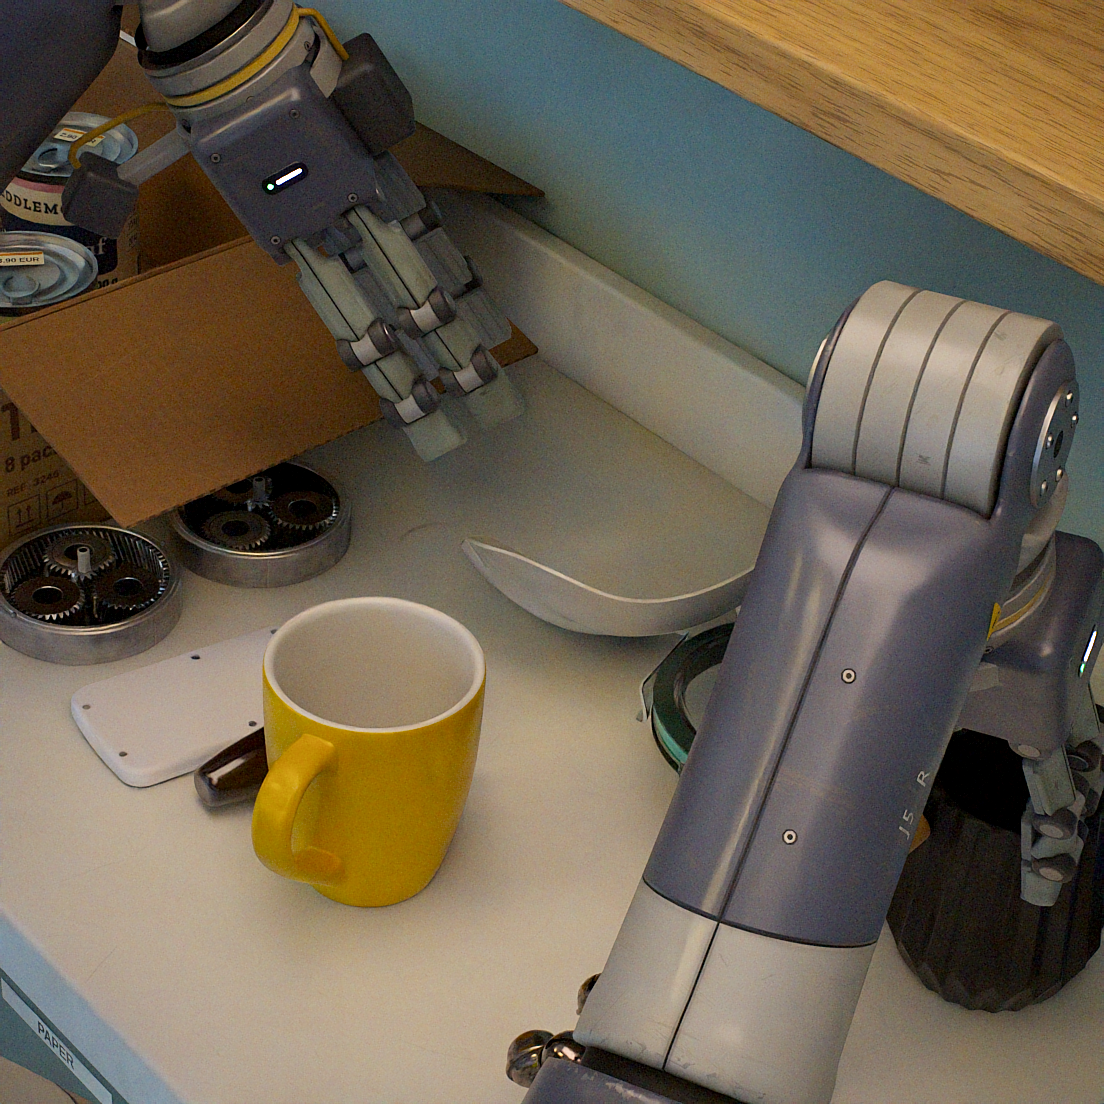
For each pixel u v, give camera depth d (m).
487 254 1.431
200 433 1.158
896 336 0.729
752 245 1.290
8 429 1.203
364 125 1.007
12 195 1.347
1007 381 0.715
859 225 1.227
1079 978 1.060
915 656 0.706
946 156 0.770
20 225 1.353
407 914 1.065
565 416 1.384
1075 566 0.814
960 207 0.773
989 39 0.818
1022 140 0.760
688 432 1.351
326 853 1.037
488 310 1.111
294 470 1.296
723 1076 0.676
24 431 1.211
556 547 1.285
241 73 0.973
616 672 1.206
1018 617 0.798
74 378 1.161
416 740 0.998
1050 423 0.723
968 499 0.723
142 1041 0.998
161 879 1.072
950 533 0.715
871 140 0.791
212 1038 1.001
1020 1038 1.030
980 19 0.830
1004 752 1.042
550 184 1.396
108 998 1.015
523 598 1.167
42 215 1.344
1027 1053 1.023
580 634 1.228
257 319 1.217
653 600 1.096
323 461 1.334
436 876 1.084
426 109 1.457
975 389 0.716
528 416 1.382
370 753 0.997
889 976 1.053
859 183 1.218
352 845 1.030
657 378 1.355
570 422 1.380
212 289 1.223
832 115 0.800
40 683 1.171
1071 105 0.782
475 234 1.433
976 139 0.760
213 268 1.232
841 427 0.731
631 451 1.361
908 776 0.707
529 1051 0.944
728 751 0.708
